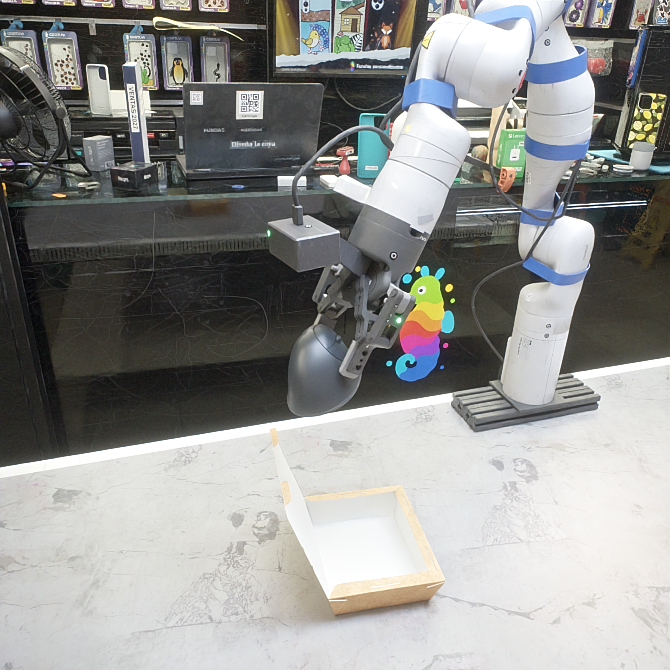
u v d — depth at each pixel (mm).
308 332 643
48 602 738
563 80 829
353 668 677
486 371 1885
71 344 1452
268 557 812
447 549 836
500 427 1095
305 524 755
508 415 1086
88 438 1576
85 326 1443
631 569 816
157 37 2415
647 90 1791
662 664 695
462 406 1109
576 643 715
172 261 1437
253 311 1557
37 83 1288
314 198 1473
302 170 571
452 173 606
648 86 1786
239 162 1505
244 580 778
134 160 1469
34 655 677
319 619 731
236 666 674
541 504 922
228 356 1593
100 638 698
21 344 1309
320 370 623
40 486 917
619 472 996
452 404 1144
